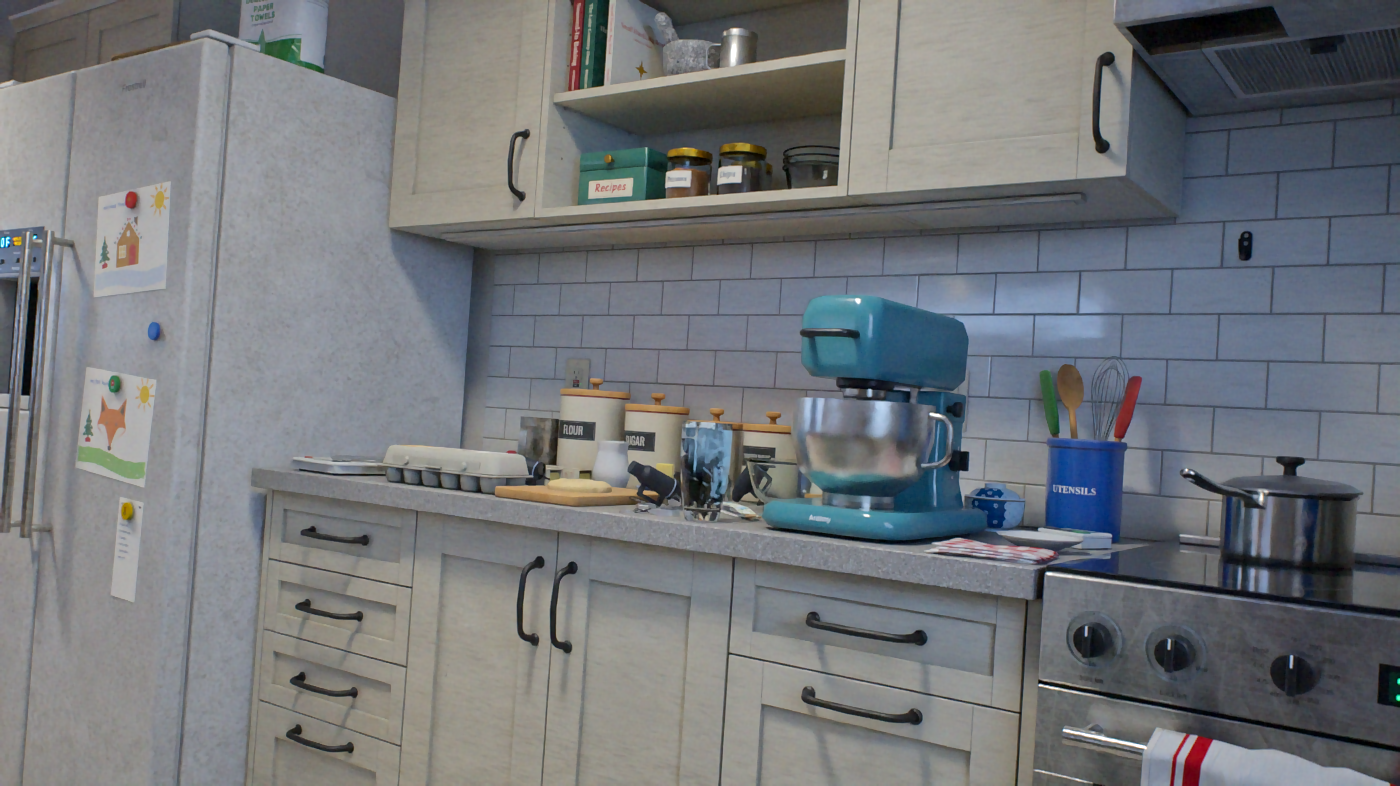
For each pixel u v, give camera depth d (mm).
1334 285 1775
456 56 2492
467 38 2475
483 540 1986
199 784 2292
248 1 2589
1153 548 1712
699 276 2484
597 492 1954
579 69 2313
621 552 1807
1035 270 2052
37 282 2740
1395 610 1172
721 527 1655
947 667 1491
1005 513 1865
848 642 1576
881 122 1873
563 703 1859
